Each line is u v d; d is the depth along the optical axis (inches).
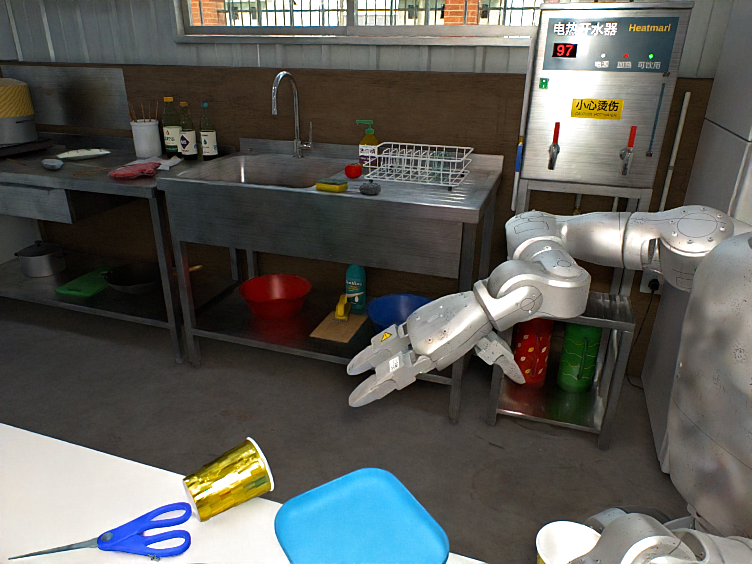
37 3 107.78
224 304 97.68
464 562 24.98
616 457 73.48
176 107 100.75
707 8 74.17
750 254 19.96
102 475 29.78
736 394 19.54
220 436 76.62
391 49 89.68
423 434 77.45
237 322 91.40
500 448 74.90
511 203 87.35
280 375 90.91
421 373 77.91
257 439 76.12
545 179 72.42
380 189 71.47
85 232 120.26
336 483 28.35
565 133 69.46
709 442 21.32
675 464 23.66
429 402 84.42
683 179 78.06
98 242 120.13
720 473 21.04
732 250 20.75
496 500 66.30
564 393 82.41
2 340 100.67
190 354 91.66
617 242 24.59
